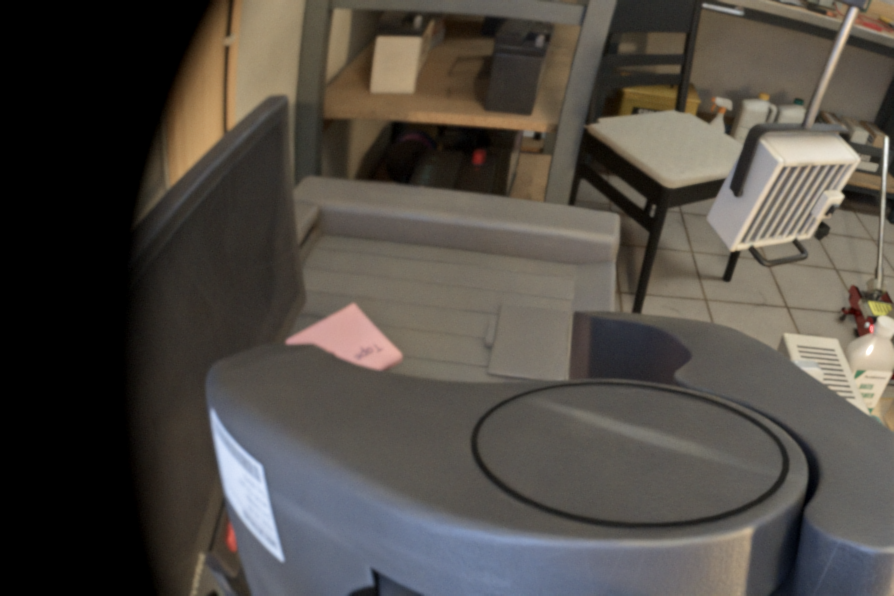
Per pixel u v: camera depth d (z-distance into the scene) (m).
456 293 0.454
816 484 0.080
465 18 1.216
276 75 0.559
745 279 2.480
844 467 0.080
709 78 3.112
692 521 0.062
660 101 2.631
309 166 0.731
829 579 0.066
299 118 0.675
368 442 0.058
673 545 0.058
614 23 1.835
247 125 0.143
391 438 0.061
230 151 0.133
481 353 0.422
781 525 0.068
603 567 0.056
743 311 2.318
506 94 0.880
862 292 2.540
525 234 0.509
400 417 0.065
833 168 0.742
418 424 0.065
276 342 0.192
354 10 0.808
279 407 0.058
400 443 0.060
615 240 0.545
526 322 0.459
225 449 0.058
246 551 0.065
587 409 0.081
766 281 2.524
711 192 2.010
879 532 0.067
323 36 0.623
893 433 0.094
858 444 0.088
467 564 0.053
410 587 0.054
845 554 0.065
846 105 3.496
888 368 1.071
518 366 0.424
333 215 0.425
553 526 0.055
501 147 1.258
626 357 0.134
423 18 0.803
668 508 0.063
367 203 0.440
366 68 0.865
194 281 0.122
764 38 3.072
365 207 0.438
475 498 0.055
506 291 0.480
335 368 0.074
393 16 0.751
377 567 0.054
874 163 3.260
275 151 0.167
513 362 0.425
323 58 0.651
